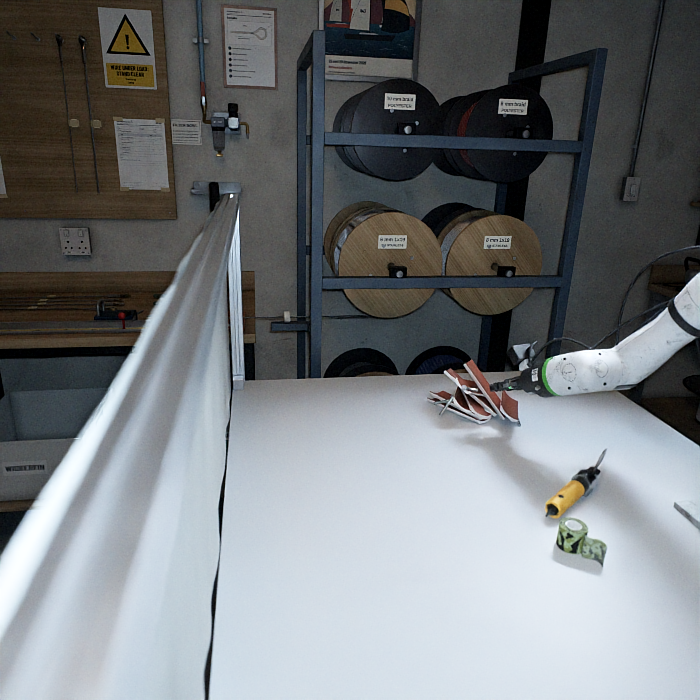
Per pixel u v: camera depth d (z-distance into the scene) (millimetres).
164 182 2592
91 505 234
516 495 1345
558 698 846
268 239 2767
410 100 2007
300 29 2493
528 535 1206
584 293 3131
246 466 1431
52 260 2644
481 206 2880
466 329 3090
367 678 869
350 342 3010
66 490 259
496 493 1351
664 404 3329
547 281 2176
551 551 1159
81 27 2349
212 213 1256
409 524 1229
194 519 787
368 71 2588
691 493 1375
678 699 851
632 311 3215
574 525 1176
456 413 1741
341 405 1786
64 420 2704
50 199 2542
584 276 3097
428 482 1387
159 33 2399
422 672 882
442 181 2808
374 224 2131
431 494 1339
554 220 2965
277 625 960
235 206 1388
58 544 211
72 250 2601
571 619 991
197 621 726
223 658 895
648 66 2782
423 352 2901
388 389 1916
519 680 873
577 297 3132
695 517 1255
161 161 2562
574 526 1177
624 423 1725
